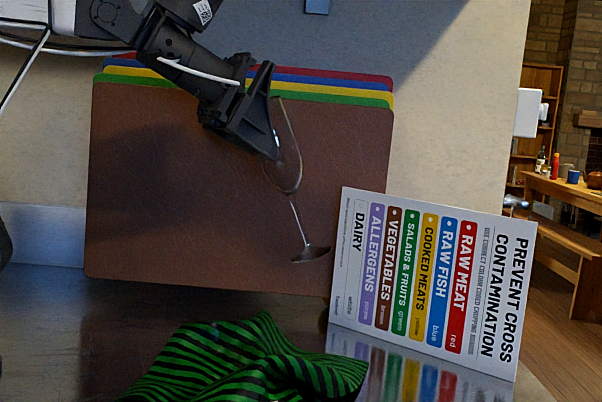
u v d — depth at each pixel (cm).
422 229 103.6
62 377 84.9
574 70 825.9
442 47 129.4
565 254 693.4
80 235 132.5
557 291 543.6
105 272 115.5
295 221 114.8
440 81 130.3
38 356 90.5
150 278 115.8
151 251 115.1
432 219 102.5
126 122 111.9
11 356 89.7
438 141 132.0
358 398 86.9
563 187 540.3
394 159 132.3
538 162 625.4
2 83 128.8
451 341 101.8
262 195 114.1
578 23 817.9
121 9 84.8
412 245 104.8
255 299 123.7
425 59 129.7
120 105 111.5
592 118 819.1
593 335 440.8
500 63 130.1
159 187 113.6
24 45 84.6
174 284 116.0
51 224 132.0
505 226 95.9
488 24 129.0
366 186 114.2
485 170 133.0
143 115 111.8
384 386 91.3
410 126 131.5
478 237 98.4
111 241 114.7
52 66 128.5
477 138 132.0
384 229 107.5
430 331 103.8
